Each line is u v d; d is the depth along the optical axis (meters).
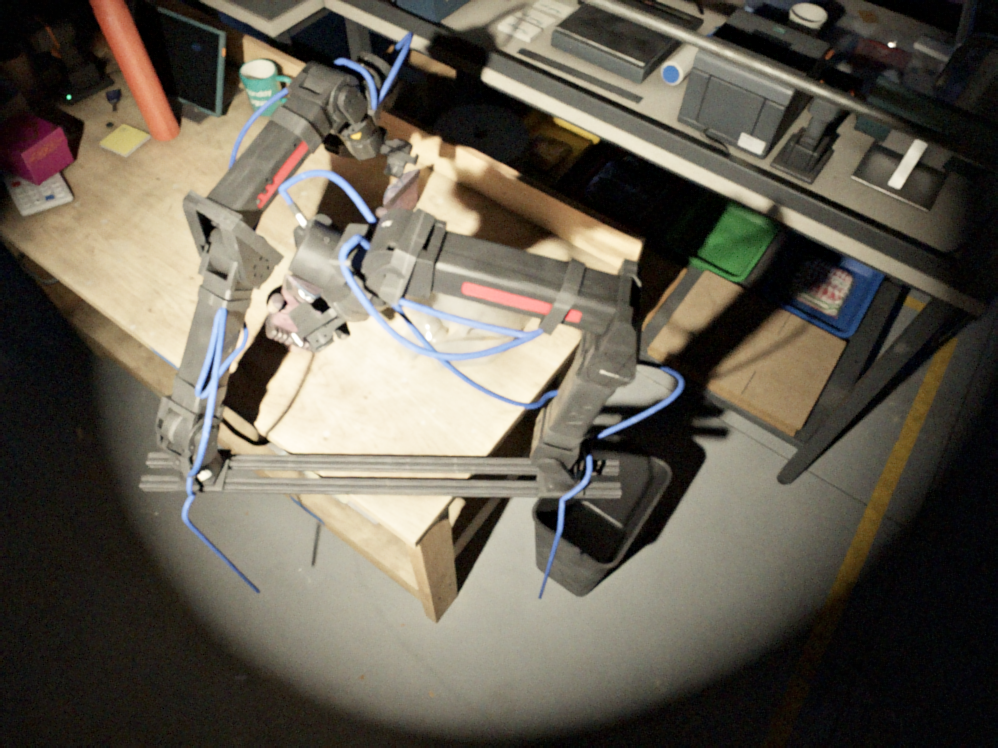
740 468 1.993
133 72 1.348
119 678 1.633
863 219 1.289
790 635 1.742
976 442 2.066
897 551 1.872
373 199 1.413
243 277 0.874
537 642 1.713
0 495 1.870
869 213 1.299
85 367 2.103
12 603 1.717
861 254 1.266
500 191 1.385
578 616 1.751
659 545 1.860
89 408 2.027
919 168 1.367
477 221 1.389
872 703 1.659
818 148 1.308
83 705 1.598
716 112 1.350
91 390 2.060
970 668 1.710
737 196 1.343
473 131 1.971
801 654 1.717
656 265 2.079
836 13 1.683
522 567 1.815
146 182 1.419
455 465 1.073
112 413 2.020
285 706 1.614
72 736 1.562
